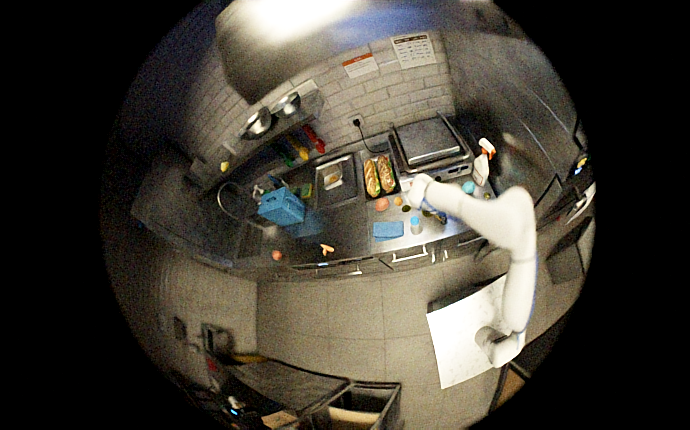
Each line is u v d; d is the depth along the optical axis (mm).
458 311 545
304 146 1162
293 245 1083
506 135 427
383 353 1227
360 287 1658
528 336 536
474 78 459
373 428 327
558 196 199
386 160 998
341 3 132
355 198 1036
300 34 179
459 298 1083
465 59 427
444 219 666
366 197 989
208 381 706
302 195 1204
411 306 1360
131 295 404
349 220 986
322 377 1147
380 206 882
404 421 611
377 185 962
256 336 1820
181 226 918
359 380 1137
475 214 276
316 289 1847
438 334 535
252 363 1255
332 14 150
